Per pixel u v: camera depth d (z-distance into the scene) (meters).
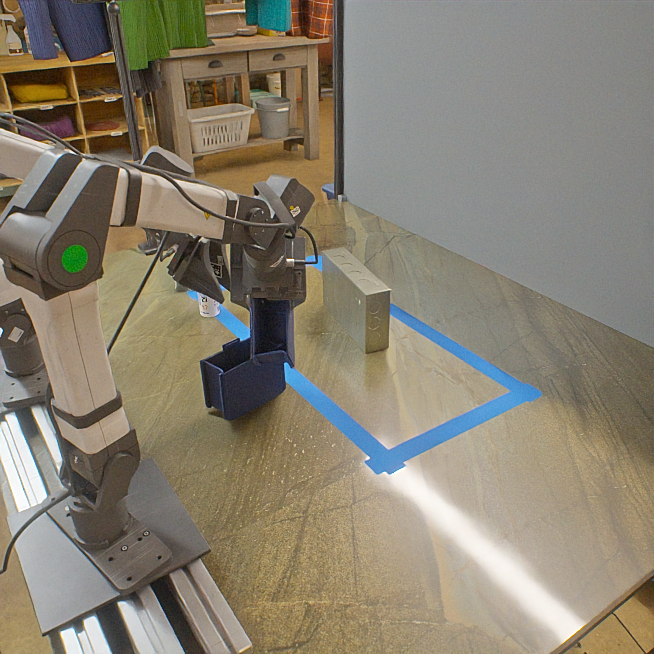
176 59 3.940
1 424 0.994
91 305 0.638
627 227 1.190
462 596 0.759
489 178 1.437
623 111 1.130
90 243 0.595
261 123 4.651
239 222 0.722
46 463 0.965
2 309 1.000
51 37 2.107
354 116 1.786
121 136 4.424
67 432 0.706
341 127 1.844
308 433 1.017
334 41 1.730
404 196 1.707
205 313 1.335
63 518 0.798
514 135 1.344
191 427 1.033
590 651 1.448
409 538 0.834
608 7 1.097
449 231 1.600
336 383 1.132
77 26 2.181
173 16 2.421
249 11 2.625
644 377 1.136
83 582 0.728
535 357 1.196
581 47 1.160
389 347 1.232
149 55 2.332
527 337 1.257
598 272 1.272
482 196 1.471
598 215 1.233
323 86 7.366
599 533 0.837
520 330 1.280
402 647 0.705
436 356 1.203
